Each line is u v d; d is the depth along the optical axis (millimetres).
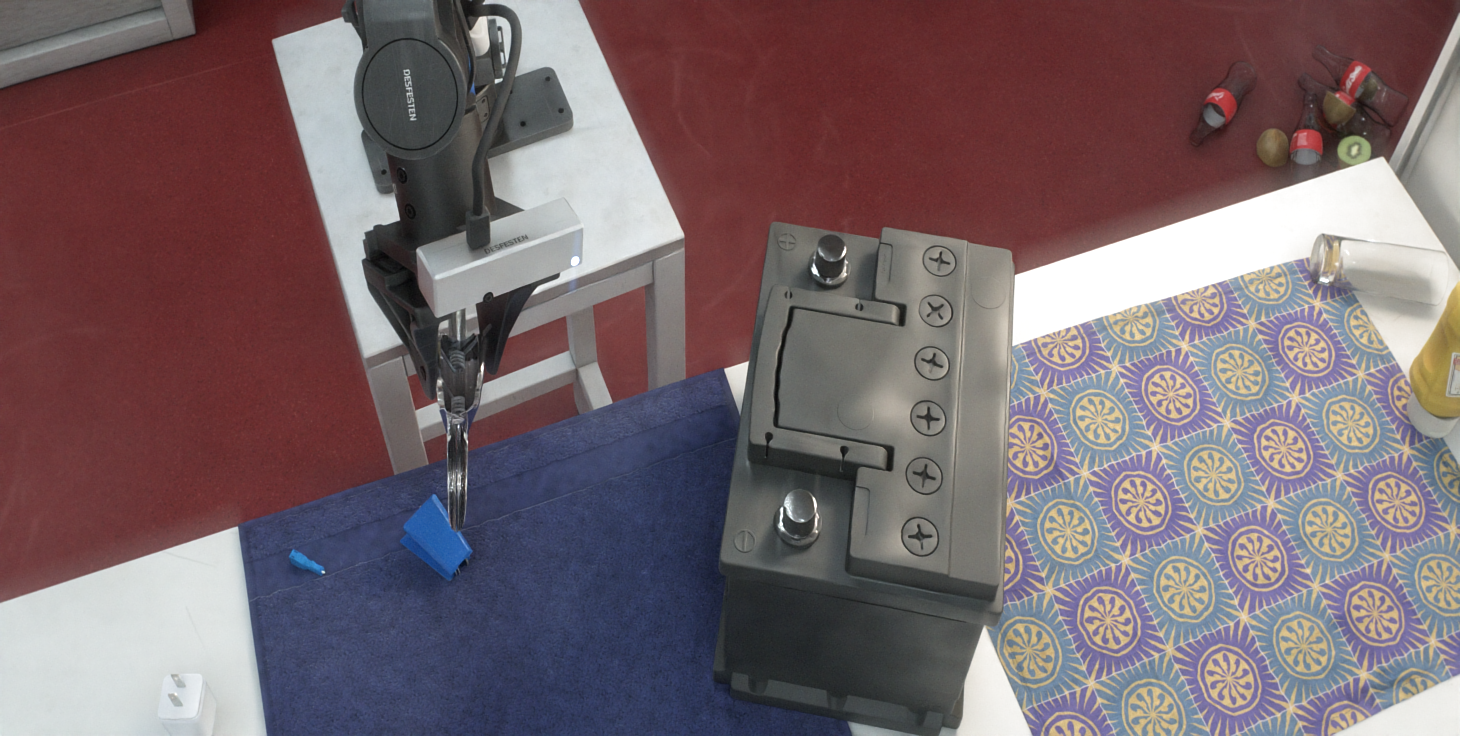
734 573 913
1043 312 1233
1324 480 1149
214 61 2429
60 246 2220
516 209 816
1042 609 1087
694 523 1117
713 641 1066
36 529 1965
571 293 1281
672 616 1076
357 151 1338
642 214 1304
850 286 1024
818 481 938
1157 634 1078
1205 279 1254
